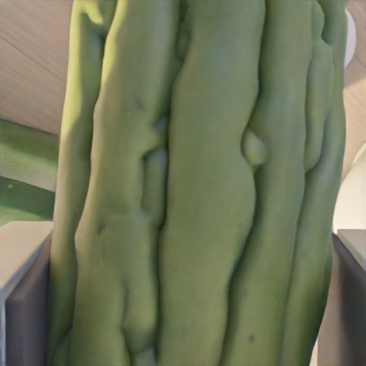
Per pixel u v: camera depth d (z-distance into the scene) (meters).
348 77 0.302
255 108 0.081
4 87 0.279
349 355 0.091
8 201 0.264
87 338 0.083
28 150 0.269
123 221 0.081
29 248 0.093
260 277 0.081
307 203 0.085
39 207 0.268
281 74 0.080
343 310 0.095
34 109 0.289
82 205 0.087
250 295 0.081
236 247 0.080
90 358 0.083
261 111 0.081
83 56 0.086
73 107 0.087
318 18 0.085
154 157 0.080
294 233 0.083
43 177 0.268
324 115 0.085
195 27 0.078
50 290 0.091
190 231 0.079
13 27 0.262
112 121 0.080
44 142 0.276
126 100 0.079
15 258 0.088
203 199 0.078
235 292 0.081
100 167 0.082
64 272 0.089
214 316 0.080
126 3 0.080
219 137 0.078
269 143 0.081
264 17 0.081
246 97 0.079
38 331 0.087
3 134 0.268
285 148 0.081
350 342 0.091
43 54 0.271
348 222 0.304
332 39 0.087
